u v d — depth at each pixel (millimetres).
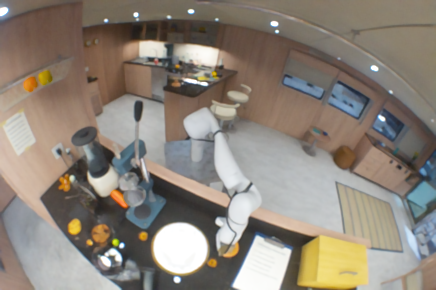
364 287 1048
